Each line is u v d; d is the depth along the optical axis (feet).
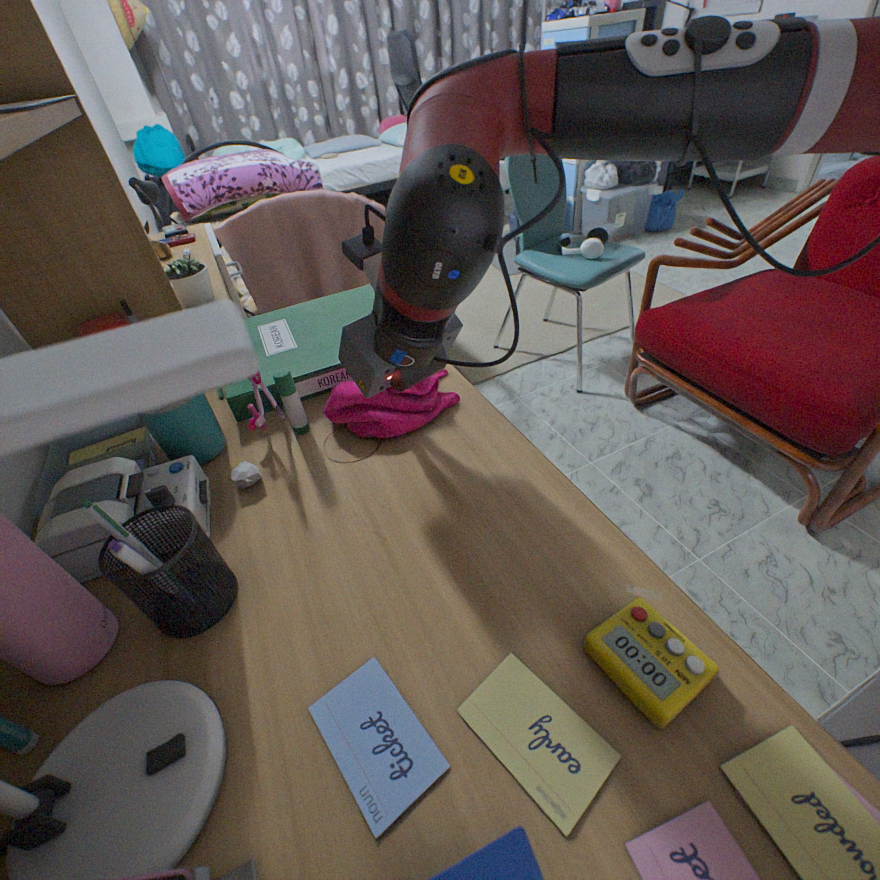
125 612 1.521
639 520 4.499
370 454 1.983
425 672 1.278
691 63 1.141
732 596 3.825
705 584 3.930
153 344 0.593
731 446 5.107
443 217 1.073
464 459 1.901
